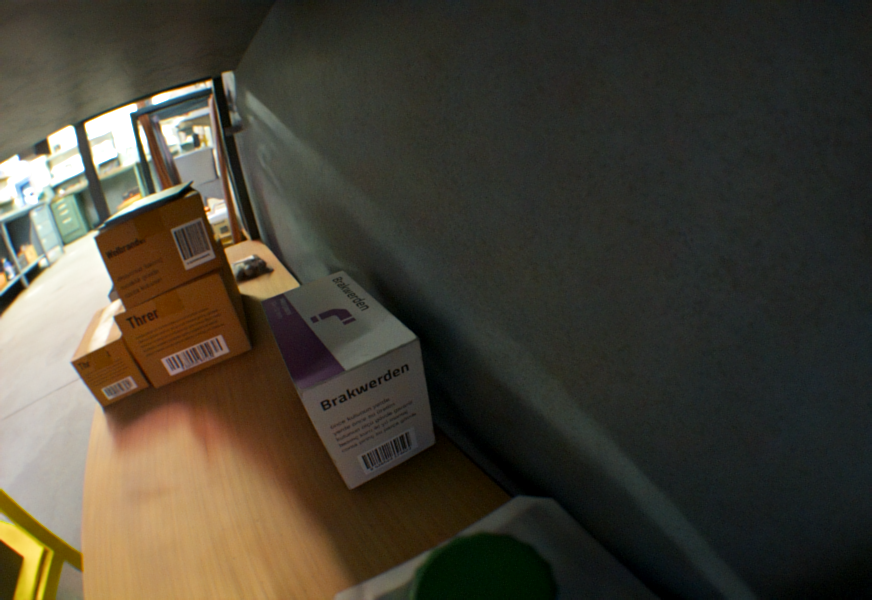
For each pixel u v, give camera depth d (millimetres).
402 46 246
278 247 1139
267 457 404
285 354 319
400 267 413
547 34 150
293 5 370
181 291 504
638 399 200
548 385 274
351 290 417
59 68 129
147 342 496
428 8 204
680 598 200
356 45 296
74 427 652
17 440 562
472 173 251
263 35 518
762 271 112
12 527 236
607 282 193
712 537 165
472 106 221
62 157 3755
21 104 133
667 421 184
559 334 243
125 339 469
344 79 344
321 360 307
